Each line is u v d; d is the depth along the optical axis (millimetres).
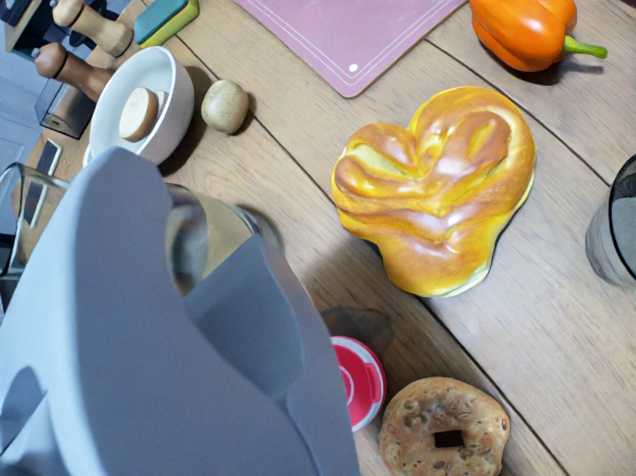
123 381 52
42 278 60
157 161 365
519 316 243
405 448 233
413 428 235
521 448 226
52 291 54
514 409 236
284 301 112
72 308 52
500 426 219
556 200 242
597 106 233
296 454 70
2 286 1936
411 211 237
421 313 272
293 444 71
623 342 207
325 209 317
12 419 72
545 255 241
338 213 300
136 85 407
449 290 243
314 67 337
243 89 377
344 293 299
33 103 1743
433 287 243
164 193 102
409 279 249
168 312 69
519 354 239
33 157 600
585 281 226
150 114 360
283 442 70
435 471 225
